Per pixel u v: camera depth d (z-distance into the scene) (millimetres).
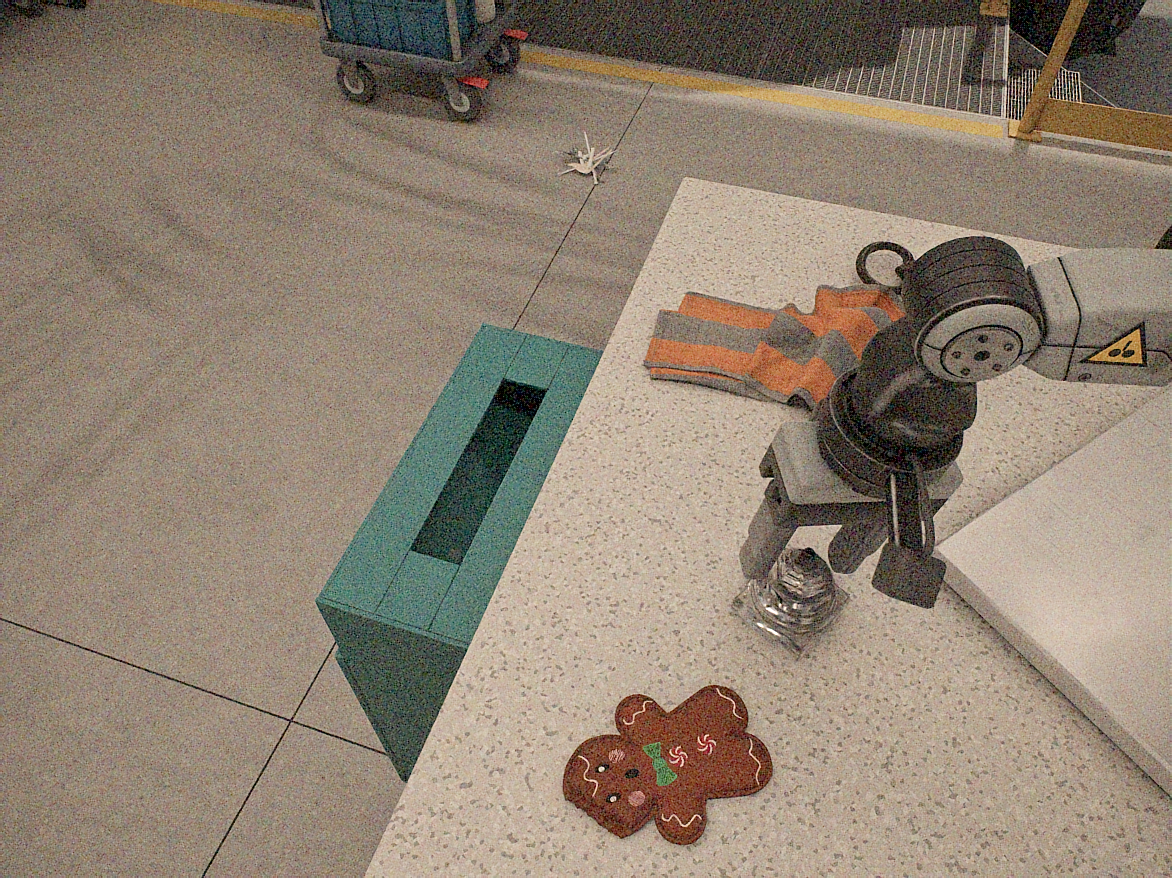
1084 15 3293
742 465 535
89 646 1452
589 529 505
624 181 2326
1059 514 489
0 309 2001
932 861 388
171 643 1455
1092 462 513
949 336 288
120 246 2151
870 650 455
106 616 1488
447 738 425
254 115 2552
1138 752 409
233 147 2441
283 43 2844
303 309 1997
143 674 1419
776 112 2553
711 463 536
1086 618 446
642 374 586
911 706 435
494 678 445
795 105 2578
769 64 2750
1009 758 418
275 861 1235
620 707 432
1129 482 503
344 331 1949
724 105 2579
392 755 783
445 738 425
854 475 352
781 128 2495
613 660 452
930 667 448
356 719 1369
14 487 1668
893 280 648
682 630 463
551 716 432
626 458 539
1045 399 570
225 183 2326
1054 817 400
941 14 2967
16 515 1626
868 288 599
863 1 3036
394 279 2066
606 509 514
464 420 652
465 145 2443
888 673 446
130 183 2328
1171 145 2376
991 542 477
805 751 420
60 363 1886
